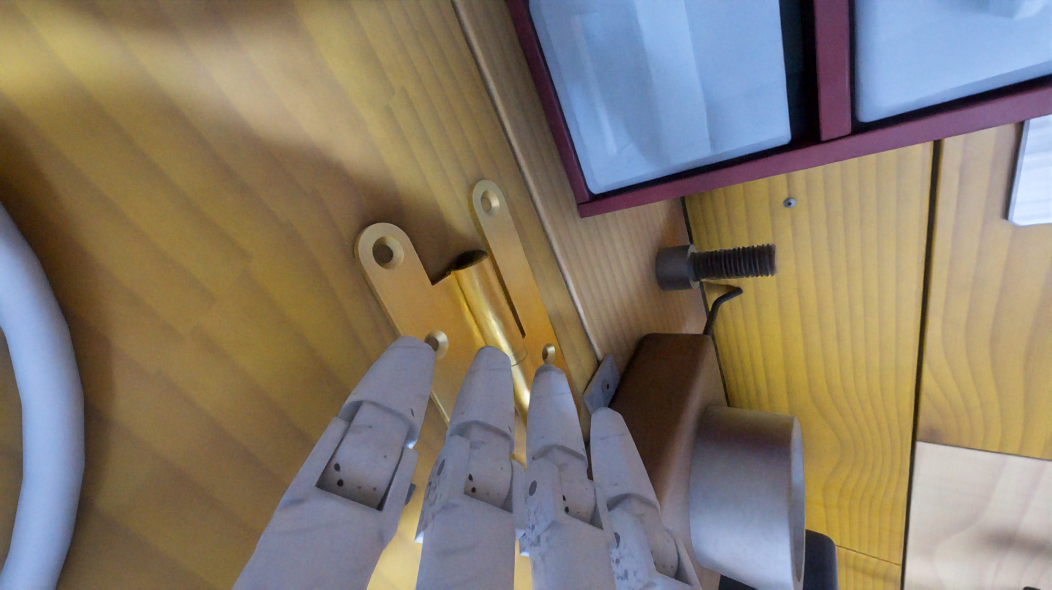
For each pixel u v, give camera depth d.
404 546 0.098
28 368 0.050
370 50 0.095
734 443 0.155
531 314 0.137
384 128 0.097
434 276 0.108
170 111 0.066
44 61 0.055
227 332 0.071
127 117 0.062
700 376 0.175
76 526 0.056
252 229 0.074
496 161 0.129
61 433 0.052
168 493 0.064
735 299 0.310
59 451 0.052
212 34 0.071
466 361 0.113
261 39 0.077
